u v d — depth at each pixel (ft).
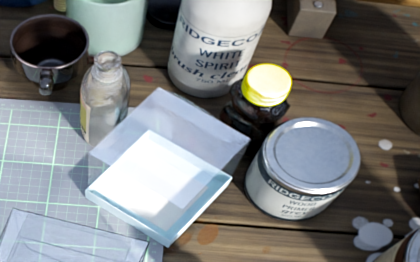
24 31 2.637
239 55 2.472
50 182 2.649
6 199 2.626
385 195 2.651
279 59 2.843
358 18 2.918
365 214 2.625
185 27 2.402
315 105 2.775
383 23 2.912
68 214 2.608
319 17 2.732
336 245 2.585
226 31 2.307
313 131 2.385
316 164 2.345
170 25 2.846
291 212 2.511
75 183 2.648
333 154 2.358
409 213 2.628
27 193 2.634
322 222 2.614
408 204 2.640
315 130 2.387
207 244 2.583
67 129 2.720
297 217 2.557
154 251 2.564
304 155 2.356
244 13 2.246
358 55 2.855
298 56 2.849
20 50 2.674
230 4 2.225
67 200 2.626
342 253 2.575
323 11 2.695
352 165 2.335
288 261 2.564
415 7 2.944
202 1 2.254
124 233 2.586
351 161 2.344
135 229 2.591
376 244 2.585
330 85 2.806
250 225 2.626
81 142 2.703
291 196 2.382
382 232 2.601
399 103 2.770
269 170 2.346
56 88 2.742
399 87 2.812
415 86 2.617
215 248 2.579
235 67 2.555
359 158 2.344
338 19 2.914
